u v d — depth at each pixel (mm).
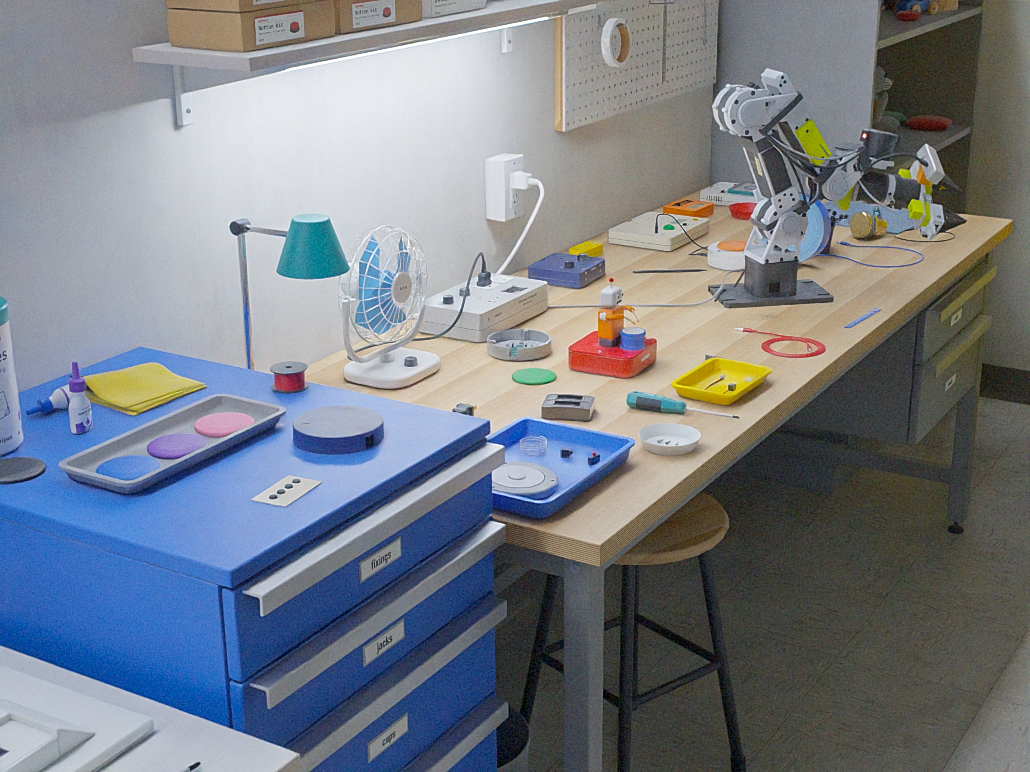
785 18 3624
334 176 2548
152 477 1724
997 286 4478
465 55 2820
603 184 3367
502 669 3122
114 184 2130
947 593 3413
